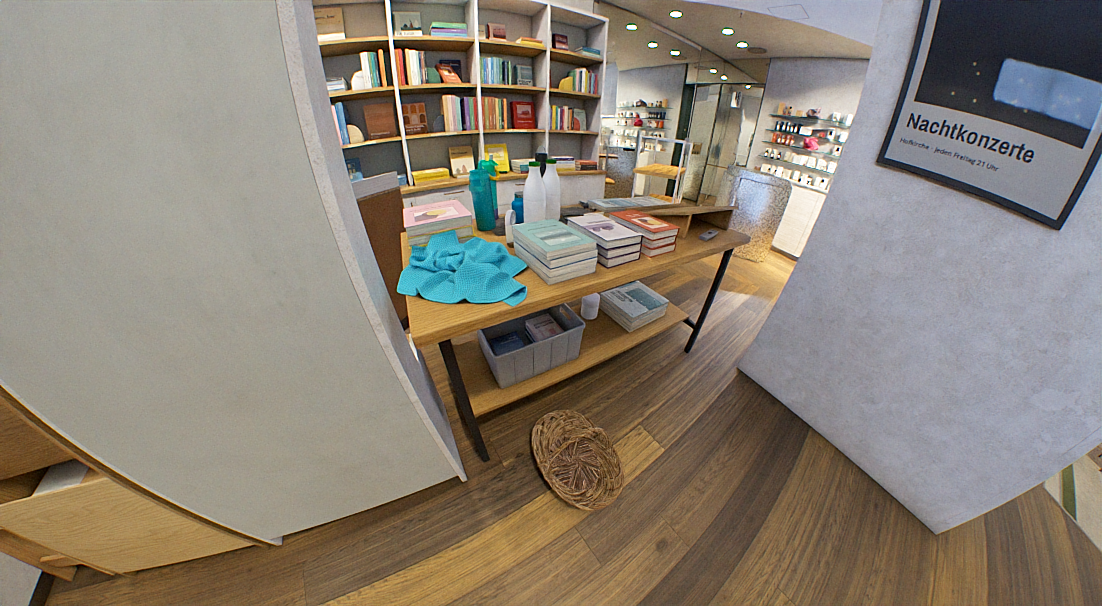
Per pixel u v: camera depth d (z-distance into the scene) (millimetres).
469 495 849
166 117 140
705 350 1487
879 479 693
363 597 527
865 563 484
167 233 190
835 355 867
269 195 251
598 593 595
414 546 682
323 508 594
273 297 309
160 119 137
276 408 387
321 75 267
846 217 729
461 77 1724
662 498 834
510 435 1065
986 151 274
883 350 686
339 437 501
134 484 248
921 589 331
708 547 673
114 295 164
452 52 1624
